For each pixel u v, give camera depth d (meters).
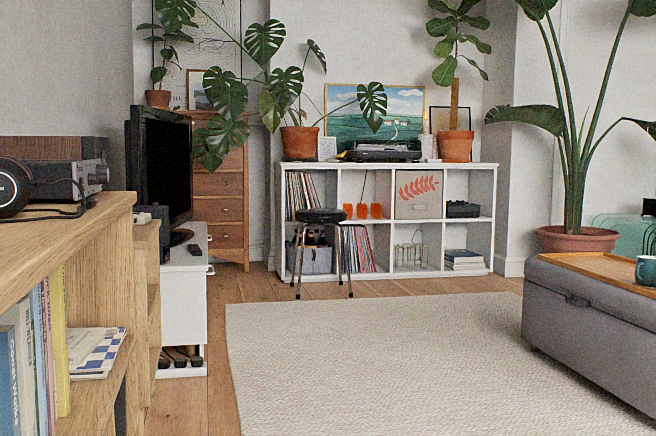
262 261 4.529
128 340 1.098
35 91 1.747
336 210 3.523
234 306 3.218
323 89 4.112
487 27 3.911
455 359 2.444
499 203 4.130
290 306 3.240
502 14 4.043
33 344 0.616
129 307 1.123
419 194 3.913
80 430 0.750
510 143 3.968
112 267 1.108
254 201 4.486
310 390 2.128
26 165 0.807
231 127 3.606
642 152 4.162
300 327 2.862
